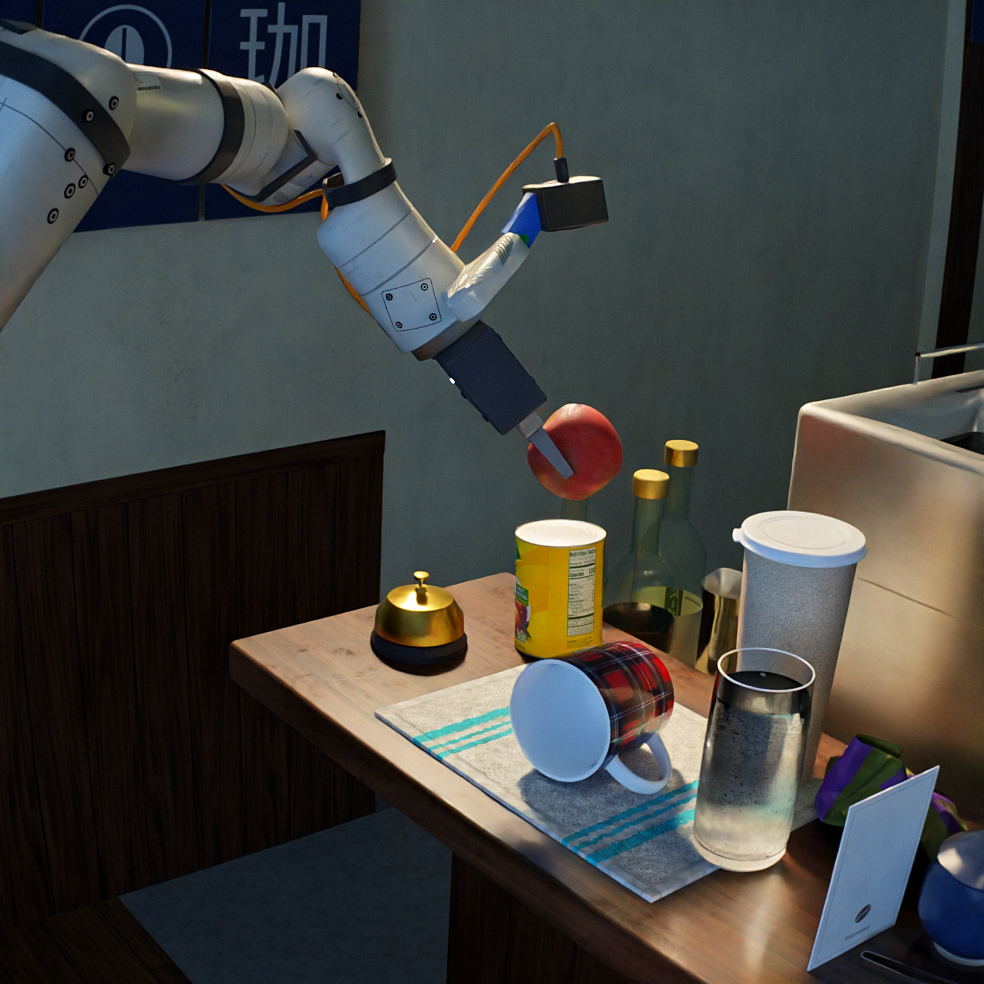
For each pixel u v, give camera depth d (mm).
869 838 763
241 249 2261
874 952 799
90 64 632
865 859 770
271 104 862
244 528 2422
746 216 3021
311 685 1112
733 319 3089
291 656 1159
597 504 2977
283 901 2501
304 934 2408
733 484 3255
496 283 944
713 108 2861
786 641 931
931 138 3398
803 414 1089
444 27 2380
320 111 915
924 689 1034
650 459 3044
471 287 929
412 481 2637
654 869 880
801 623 924
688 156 2854
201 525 2363
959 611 997
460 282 955
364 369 2492
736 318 3094
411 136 2407
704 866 885
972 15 3190
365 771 1031
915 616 1032
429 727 1050
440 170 2469
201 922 2413
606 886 866
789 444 3352
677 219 2886
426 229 974
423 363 2573
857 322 3396
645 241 2845
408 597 1174
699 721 1079
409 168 2425
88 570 2244
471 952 1441
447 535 2732
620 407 2937
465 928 1441
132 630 2333
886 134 3270
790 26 2943
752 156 2980
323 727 1070
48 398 2114
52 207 642
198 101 794
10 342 2045
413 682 1128
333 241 958
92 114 634
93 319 2126
